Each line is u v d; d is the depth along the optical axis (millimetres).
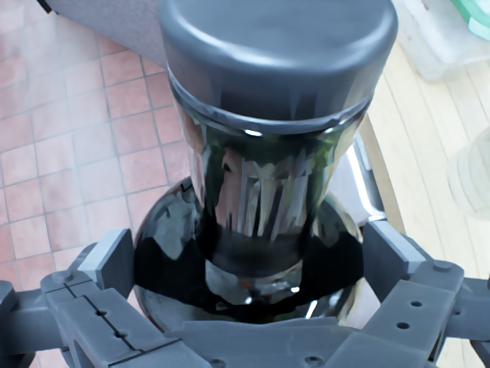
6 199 1510
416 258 105
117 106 1492
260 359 71
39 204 1492
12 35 1583
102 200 1468
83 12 1329
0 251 1494
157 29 1105
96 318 75
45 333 101
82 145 1493
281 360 70
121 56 1512
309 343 74
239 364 70
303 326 81
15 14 1595
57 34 1556
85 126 1499
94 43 1530
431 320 67
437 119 489
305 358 69
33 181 1503
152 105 1480
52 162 1501
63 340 103
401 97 496
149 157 1462
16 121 1536
